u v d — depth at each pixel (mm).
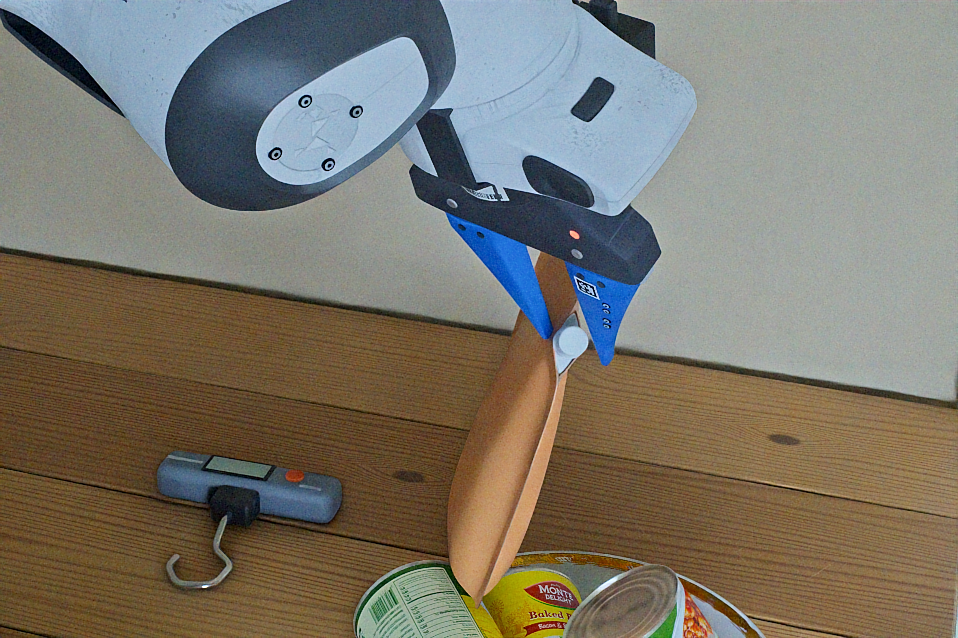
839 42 1299
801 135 1341
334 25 559
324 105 571
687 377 1418
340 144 587
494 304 1494
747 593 1141
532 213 729
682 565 1169
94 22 599
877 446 1323
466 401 1370
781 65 1321
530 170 651
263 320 1492
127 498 1226
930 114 1303
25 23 666
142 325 1477
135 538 1180
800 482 1272
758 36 1316
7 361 1410
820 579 1158
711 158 1373
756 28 1314
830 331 1409
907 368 1402
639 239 720
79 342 1444
